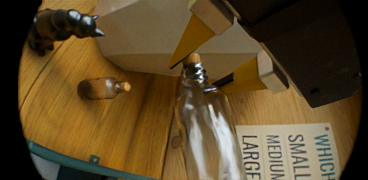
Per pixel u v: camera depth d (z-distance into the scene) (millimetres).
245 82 106
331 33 57
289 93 384
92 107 288
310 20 51
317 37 61
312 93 86
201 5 66
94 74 297
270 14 59
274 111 369
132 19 252
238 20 79
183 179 333
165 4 222
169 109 424
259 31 65
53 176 128
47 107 203
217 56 239
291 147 312
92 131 284
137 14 245
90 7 285
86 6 275
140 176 187
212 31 77
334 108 329
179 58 105
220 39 219
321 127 315
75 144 245
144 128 410
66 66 238
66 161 98
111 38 288
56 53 220
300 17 52
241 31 205
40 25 155
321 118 326
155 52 270
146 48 273
